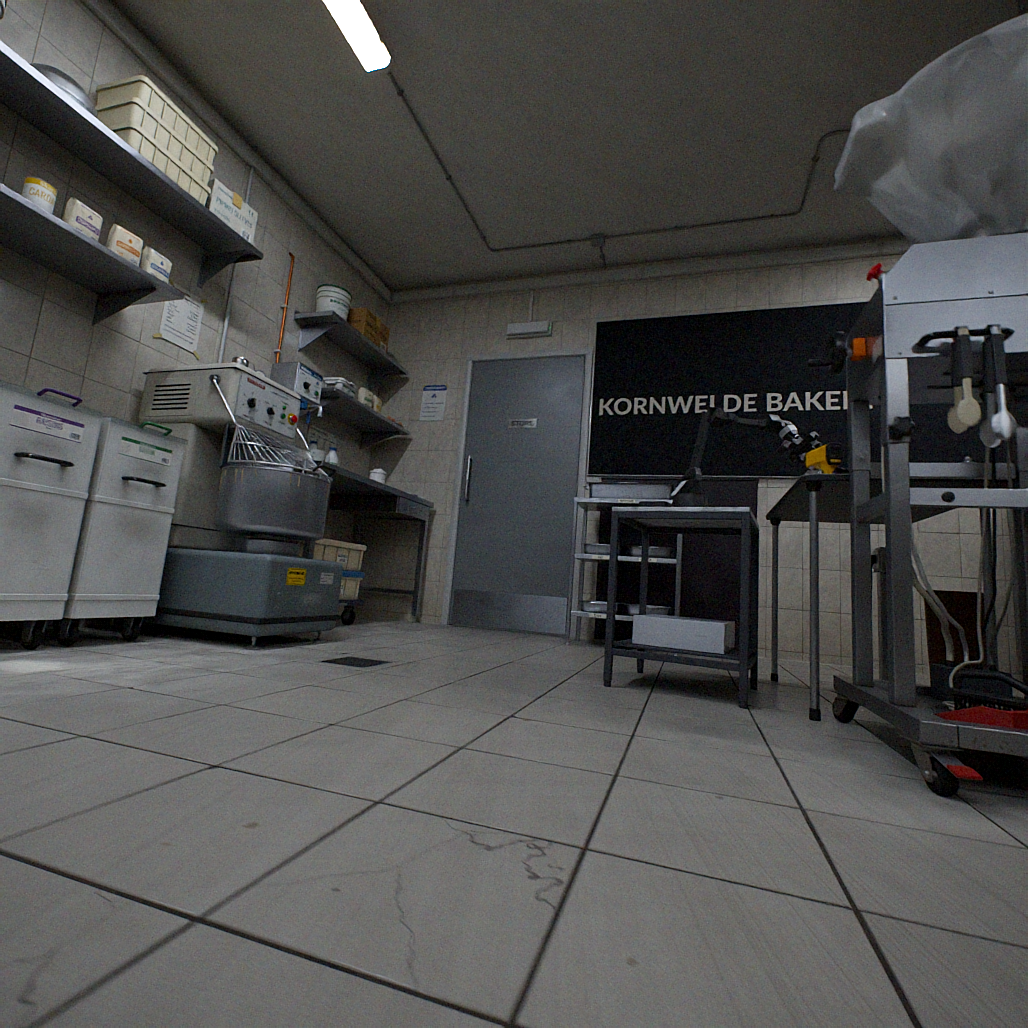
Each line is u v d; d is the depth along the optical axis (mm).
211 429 2447
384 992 419
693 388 3684
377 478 3494
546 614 3751
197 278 2832
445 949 473
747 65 2454
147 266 2263
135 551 1999
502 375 4160
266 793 770
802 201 3230
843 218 3362
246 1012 390
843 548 3276
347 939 476
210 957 442
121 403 2476
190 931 471
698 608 3454
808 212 3334
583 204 3415
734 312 3686
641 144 2927
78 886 523
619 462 3751
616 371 3867
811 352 3495
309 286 3648
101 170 2335
